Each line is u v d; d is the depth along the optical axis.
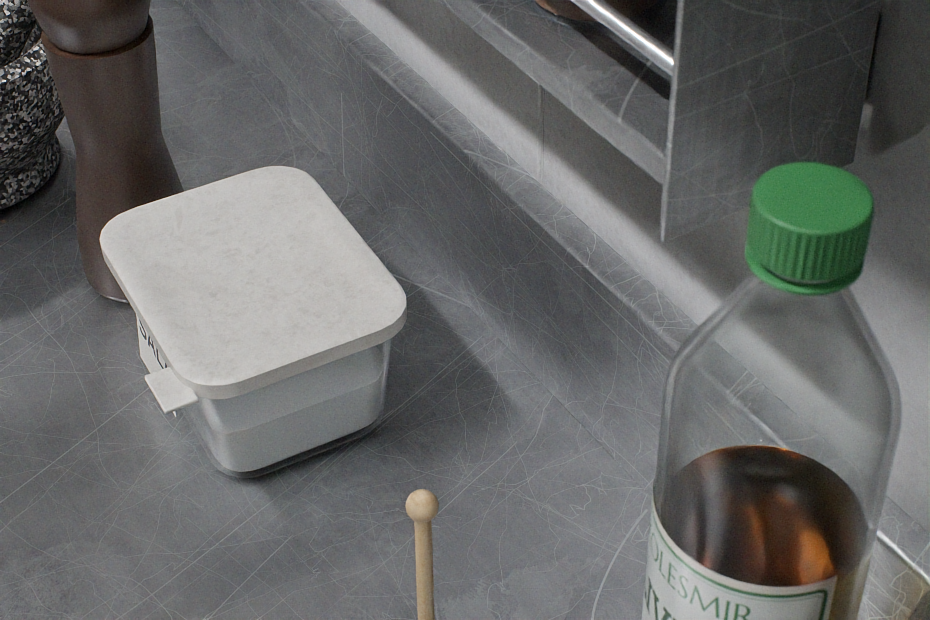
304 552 0.713
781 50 0.493
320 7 0.880
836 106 0.524
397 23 0.838
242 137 0.961
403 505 0.733
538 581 0.698
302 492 0.741
